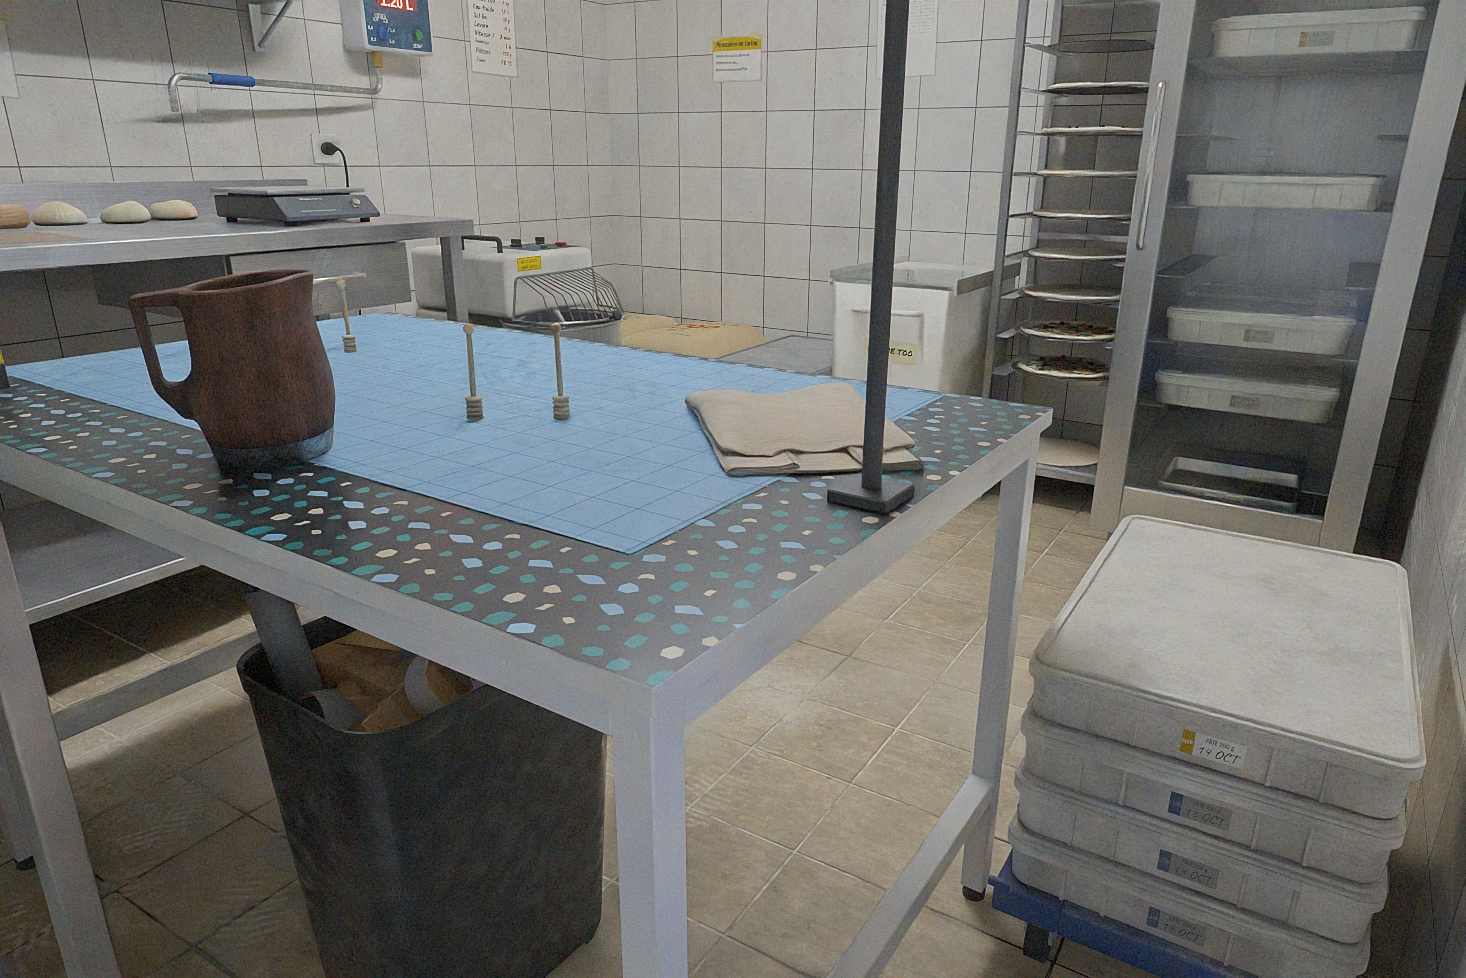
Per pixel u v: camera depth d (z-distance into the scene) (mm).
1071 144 3006
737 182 3668
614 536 775
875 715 1883
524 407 1166
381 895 1034
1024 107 3049
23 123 2221
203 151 2571
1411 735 996
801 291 3651
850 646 2148
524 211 3593
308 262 2136
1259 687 1094
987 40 3052
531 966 1225
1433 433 2090
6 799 1416
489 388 1258
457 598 667
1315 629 1231
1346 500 2162
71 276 2359
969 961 1310
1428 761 1357
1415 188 1943
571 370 1368
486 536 775
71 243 1729
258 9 2614
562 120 3676
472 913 1106
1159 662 1146
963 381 2890
